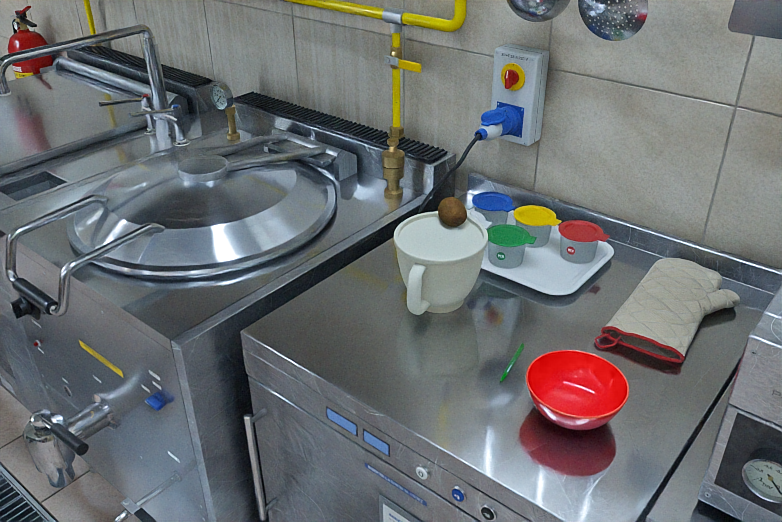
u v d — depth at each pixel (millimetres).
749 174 1421
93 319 1555
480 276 1515
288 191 1705
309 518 1502
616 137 1571
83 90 2492
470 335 1343
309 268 1549
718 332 1343
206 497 1558
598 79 1544
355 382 1235
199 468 1514
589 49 1528
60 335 1745
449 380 1237
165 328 1372
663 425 1141
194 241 1544
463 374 1250
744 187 1438
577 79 1574
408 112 1928
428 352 1302
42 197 1854
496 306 1422
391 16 1753
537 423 1147
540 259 1565
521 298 1444
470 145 1556
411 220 1423
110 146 2139
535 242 1627
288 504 1540
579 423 1081
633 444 1107
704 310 1362
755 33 1209
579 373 1203
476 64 1727
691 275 1437
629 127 1543
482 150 1821
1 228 1715
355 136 1944
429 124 1898
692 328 1315
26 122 2233
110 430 1799
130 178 1755
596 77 1547
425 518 1213
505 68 1607
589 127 1603
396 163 1768
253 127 2198
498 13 1632
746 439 911
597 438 1118
